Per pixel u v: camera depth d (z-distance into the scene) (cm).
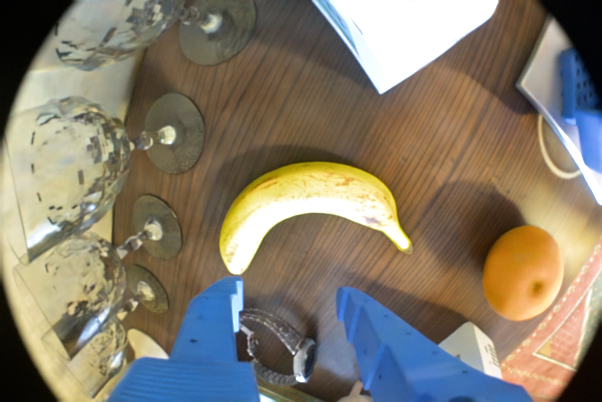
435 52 8.3
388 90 17.4
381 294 22.9
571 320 94.9
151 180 24.5
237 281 8.8
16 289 15.2
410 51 5.9
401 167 19.0
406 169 19.0
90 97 18.8
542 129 15.0
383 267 22.0
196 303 6.9
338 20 10.3
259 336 28.1
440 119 17.2
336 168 18.1
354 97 18.1
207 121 21.1
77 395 29.1
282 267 24.2
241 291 8.9
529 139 15.6
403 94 17.3
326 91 18.4
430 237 20.2
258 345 28.8
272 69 18.6
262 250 24.0
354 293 8.7
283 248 23.5
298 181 18.1
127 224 27.5
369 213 18.3
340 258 22.6
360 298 8.4
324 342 26.3
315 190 18.0
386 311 7.6
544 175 16.1
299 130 19.8
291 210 19.2
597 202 14.7
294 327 26.4
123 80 22.0
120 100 23.2
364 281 22.8
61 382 24.2
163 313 31.4
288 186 18.3
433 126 17.5
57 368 23.3
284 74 18.6
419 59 7.4
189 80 20.2
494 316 21.2
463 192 18.5
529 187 16.8
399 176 19.3
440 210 19.4
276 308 26.0
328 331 25.7
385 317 7.2
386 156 19.0
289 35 17.4
